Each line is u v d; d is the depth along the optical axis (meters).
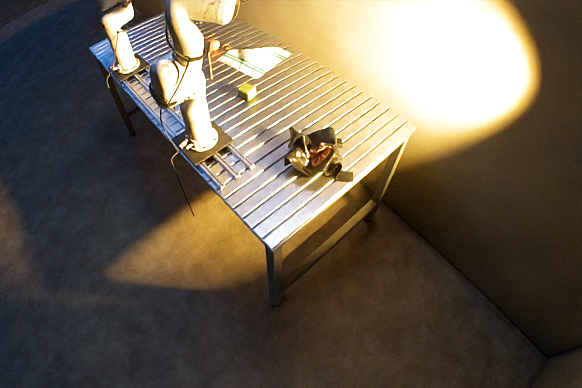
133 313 1.645
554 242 1.128
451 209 1.569
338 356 1.543
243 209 1.085
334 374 1.494
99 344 1.540
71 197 2.050
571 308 1.173
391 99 1.496
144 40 1.694
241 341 1.585
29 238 1.870
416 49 1.218
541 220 1.142
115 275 1.759
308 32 1.660
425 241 1.886
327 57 1.669
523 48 0.859
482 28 0.940
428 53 1.185
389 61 1.369
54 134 2.393
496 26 0.893
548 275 1.227
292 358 1.540
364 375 1.487
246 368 1.511
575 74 0.753
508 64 0.938
